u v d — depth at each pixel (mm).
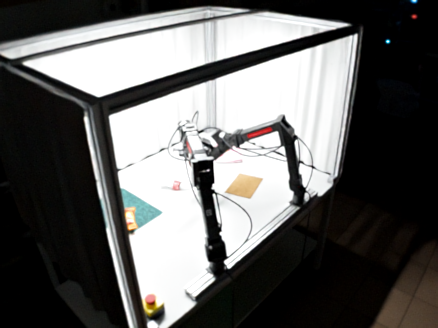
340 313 2097
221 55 2392
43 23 2244
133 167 2200
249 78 2304
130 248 979
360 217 2904
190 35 2265
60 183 1012
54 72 1690
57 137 929
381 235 2704
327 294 2231
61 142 901
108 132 813
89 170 852
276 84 2158
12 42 1437
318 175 2113
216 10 2211
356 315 2077
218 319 1827
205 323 1805
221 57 2399
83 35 1744
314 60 1951
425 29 8410
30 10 2149
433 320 1997
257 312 2127
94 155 839
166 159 2284
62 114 839
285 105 2192
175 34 2181
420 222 2818
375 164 3639
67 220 1081
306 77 2008
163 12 1992
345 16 4348
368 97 5354
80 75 1798
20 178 1424
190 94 2431
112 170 857
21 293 1994
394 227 2779
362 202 3082
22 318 2026
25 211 1638
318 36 1390
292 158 1703
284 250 2275
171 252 1573
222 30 2310
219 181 2066
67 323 2022
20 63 1093
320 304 2164
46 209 1236
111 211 890
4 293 1899
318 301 2186
